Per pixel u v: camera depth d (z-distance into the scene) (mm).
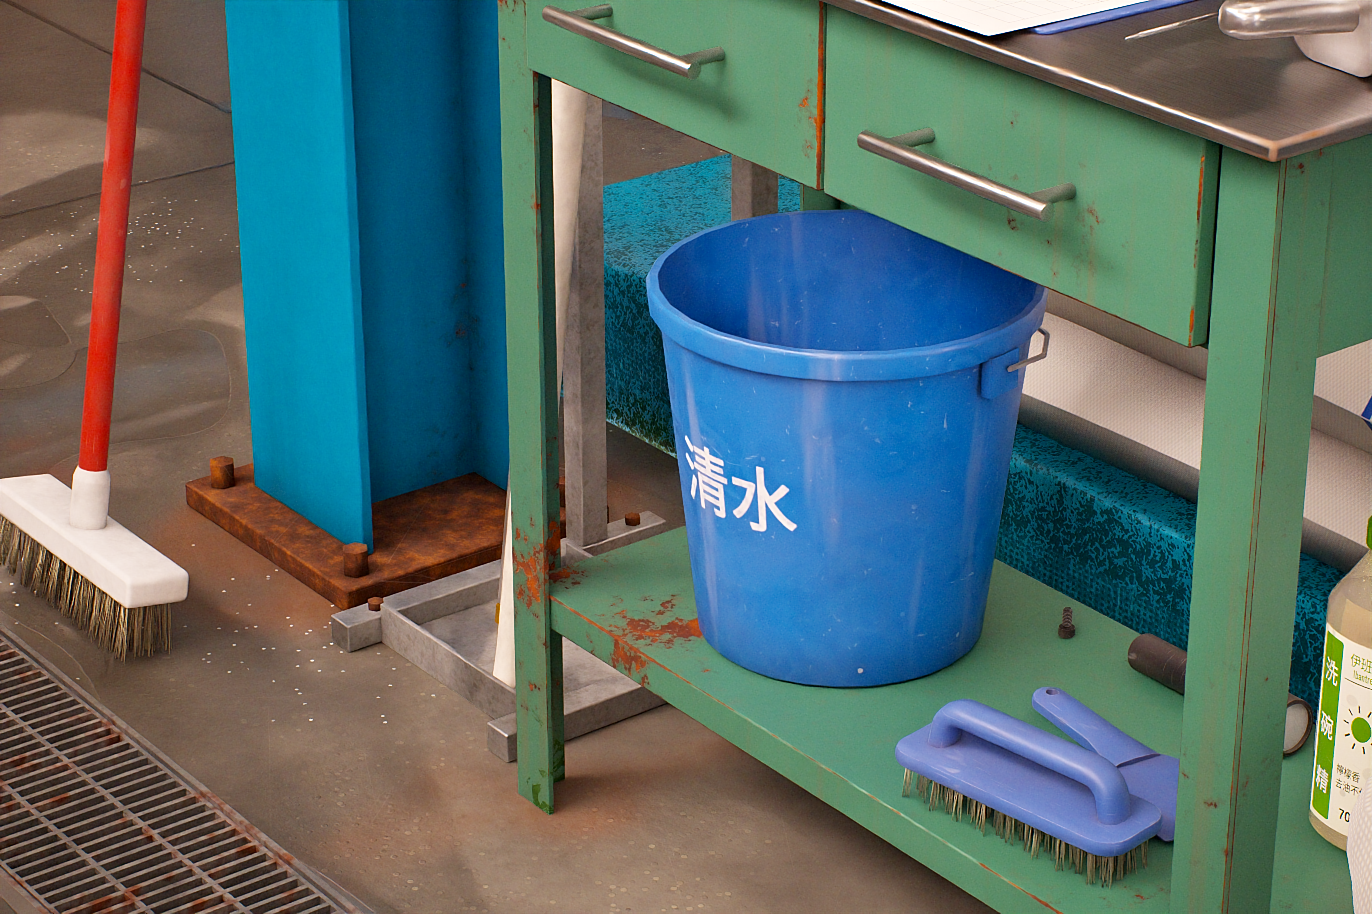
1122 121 1923
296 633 2989
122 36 2840
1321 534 2662
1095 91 1891
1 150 4202
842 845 2652
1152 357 2811
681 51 2257
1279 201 1854
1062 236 1991
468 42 3051
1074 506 2861
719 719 2464
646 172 4120
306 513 3145
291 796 2724
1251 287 1887
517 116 2463
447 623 2994
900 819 2310
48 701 2885
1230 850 2032
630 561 2673
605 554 2685
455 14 3051
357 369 2997
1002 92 2002
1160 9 2018
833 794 2369
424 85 3056
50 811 2707
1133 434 2801
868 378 2327
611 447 3361
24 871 2627
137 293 3751
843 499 2386
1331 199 1890
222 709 2860
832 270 2597
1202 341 1932
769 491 2399
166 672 2922
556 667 2700
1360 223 1914
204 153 4190
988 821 2299
